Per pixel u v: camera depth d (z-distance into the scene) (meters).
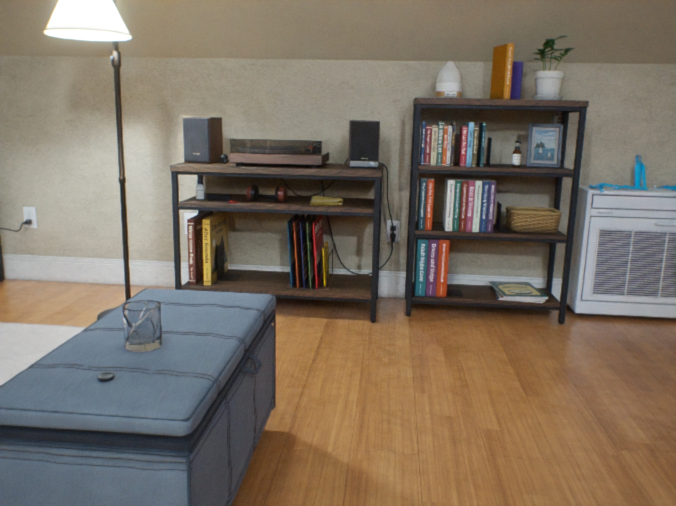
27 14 2.956
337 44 2.969
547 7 2.686
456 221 2.860
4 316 2.831
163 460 1.069
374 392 2.127
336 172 2.720
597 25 2.749
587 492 1.577
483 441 1.817
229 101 3.152
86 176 3.309
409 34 2.879
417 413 1.982
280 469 1.650
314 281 3.009
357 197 3.190
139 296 1.726
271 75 3.105
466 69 3.008
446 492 1.564
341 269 3.271
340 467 1.666
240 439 1.436
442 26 2.823
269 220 3.261
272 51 3.042
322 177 2.738
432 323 2.864
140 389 1.141
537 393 2.148
